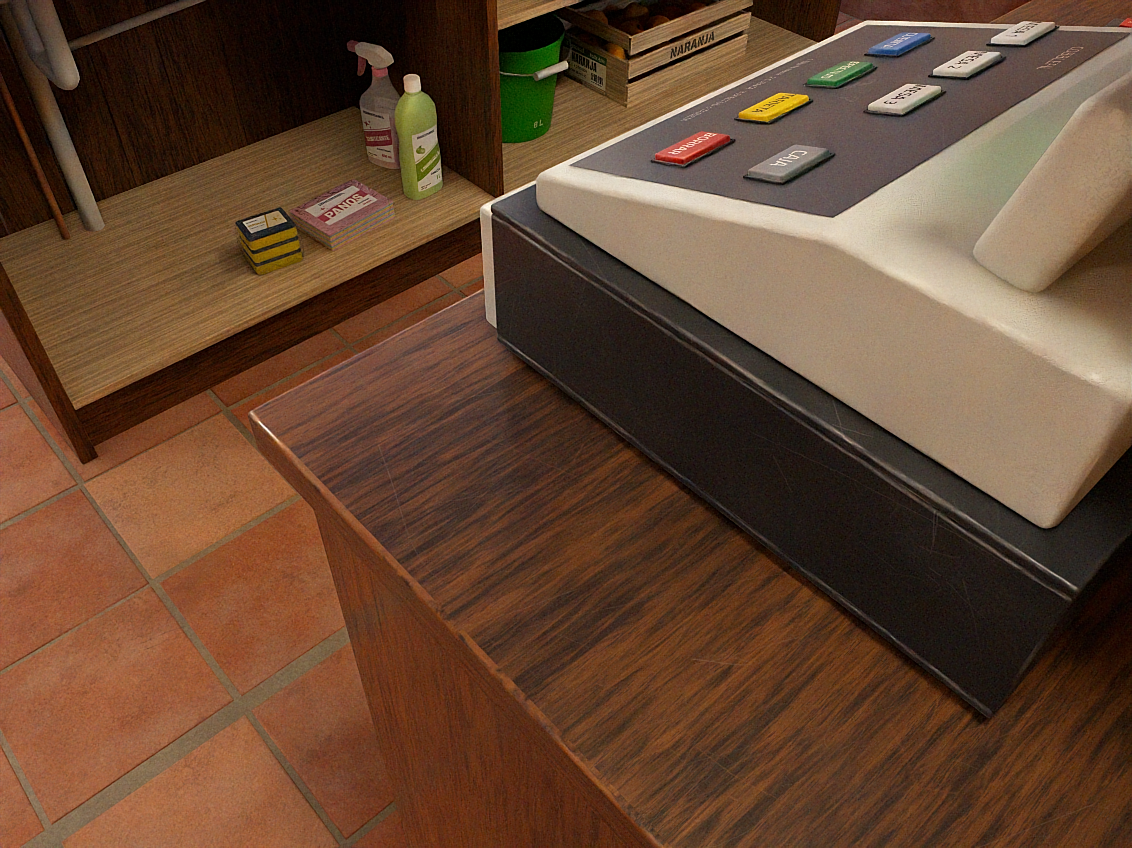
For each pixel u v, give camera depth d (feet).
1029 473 1.166
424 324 1.998
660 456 1.681
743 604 1.522
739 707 1.397
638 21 8.245
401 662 1.981
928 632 1.372
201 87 6.820
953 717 1.391
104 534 5.263
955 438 1.226
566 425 1.797
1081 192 1.036
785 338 1.372
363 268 6.294
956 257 1.191
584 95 7.969
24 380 5.820
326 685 4.642
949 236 1.223
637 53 8.113
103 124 6.487
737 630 1.489
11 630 4.832
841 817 1.286
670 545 1.603
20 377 5.941
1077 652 1.470
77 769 4.330
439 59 6.532
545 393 1.857
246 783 4.295
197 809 4.210
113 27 5.777
